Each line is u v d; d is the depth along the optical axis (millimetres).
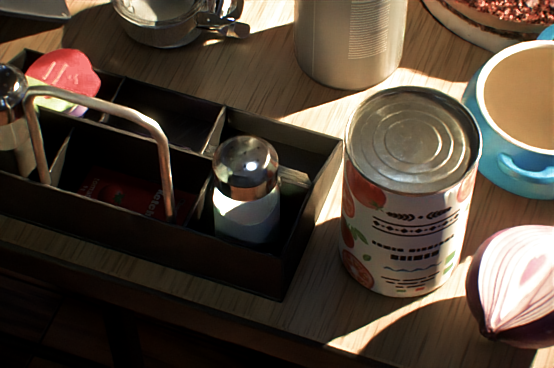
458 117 773
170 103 900
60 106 869
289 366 1566
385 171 751
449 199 752
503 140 827
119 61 937
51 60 891
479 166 850
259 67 933
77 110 887
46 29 954
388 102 780
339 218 861
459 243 810
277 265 792
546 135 890
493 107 899
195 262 823
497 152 832
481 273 774
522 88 904
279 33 951
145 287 833
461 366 800
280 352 829
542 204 867
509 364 801
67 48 944
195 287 832
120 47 944
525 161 824
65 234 853
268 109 912
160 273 838
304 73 930
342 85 915
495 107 899
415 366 800
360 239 795
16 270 869
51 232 856
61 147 849
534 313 764
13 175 822
